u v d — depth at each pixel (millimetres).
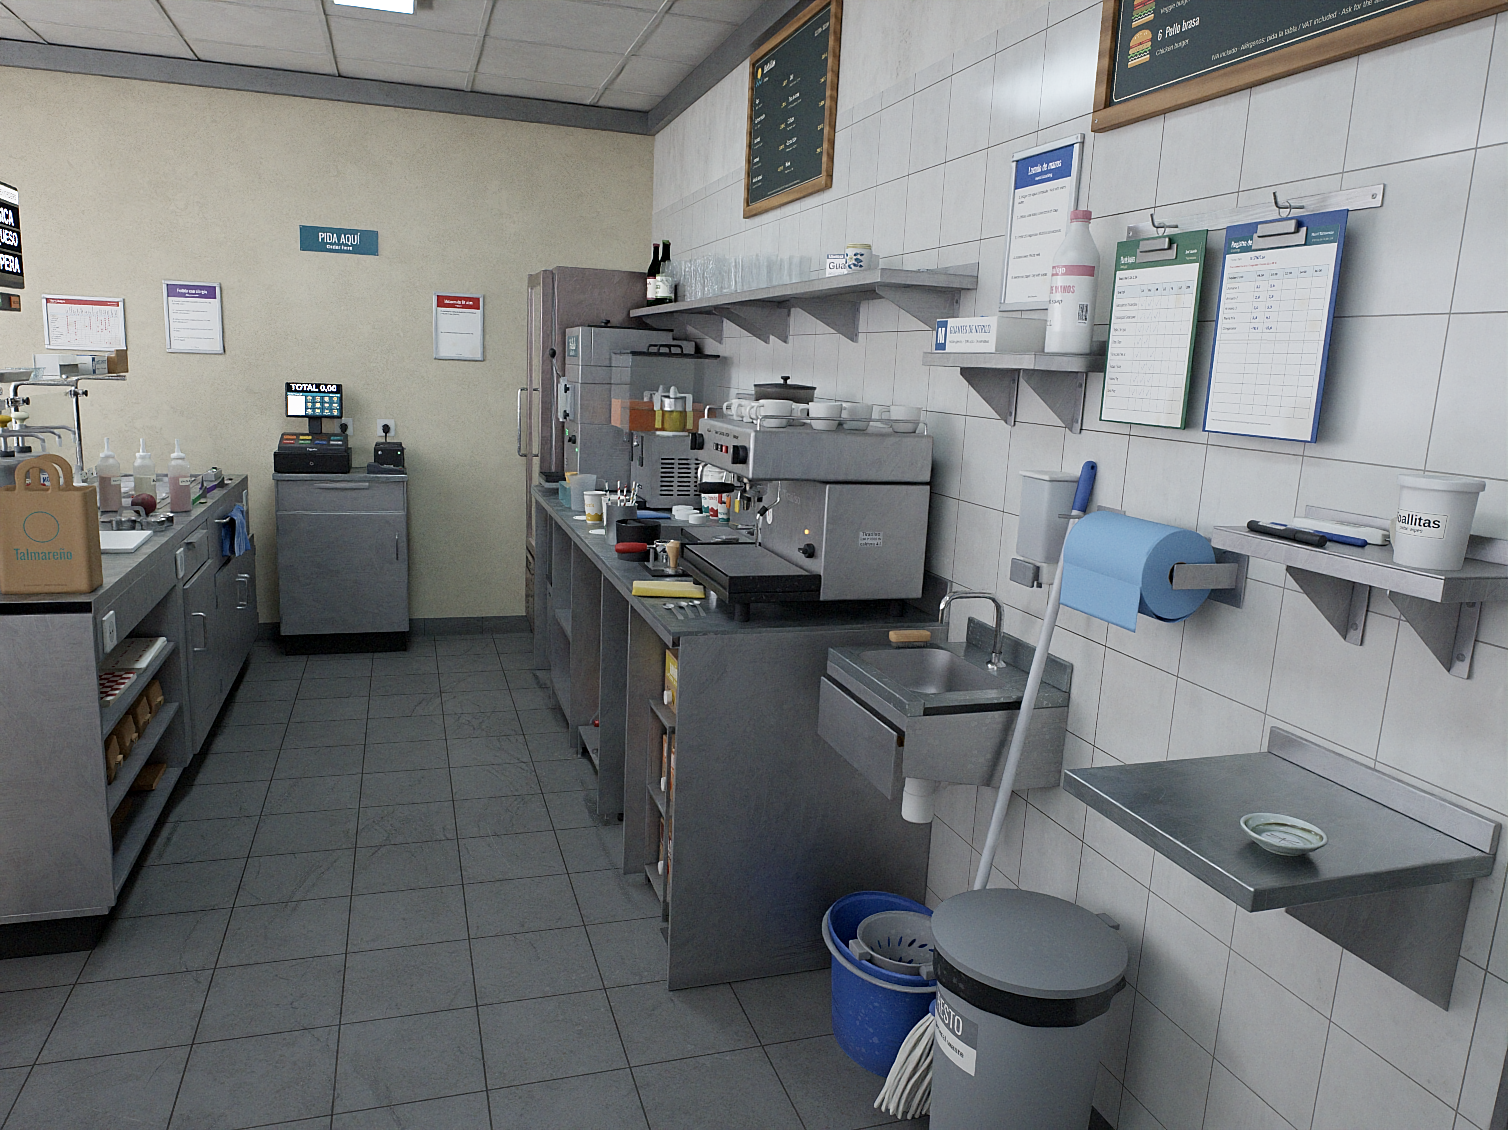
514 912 2859
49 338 4793
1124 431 1933
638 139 5429
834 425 2469
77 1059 2183
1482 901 1293
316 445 4955
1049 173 2133
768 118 3724
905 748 2009
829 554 2479
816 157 3302
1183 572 1634
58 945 2551
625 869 3036
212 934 2677
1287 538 1387
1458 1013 1324
